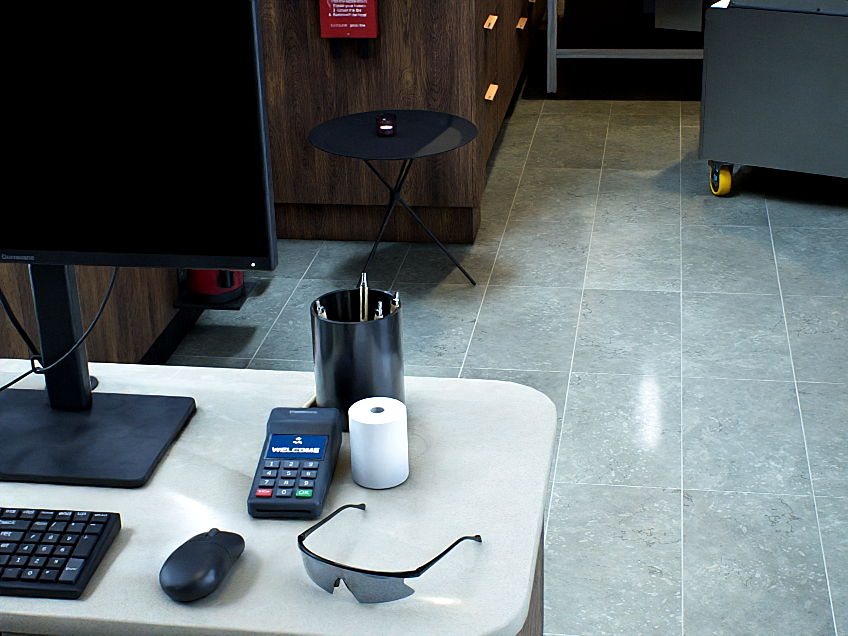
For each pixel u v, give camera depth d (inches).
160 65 57.31
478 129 190.37
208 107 57.70
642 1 291.52
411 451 64.65
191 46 56.80
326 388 66.05
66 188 60.11
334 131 179.66
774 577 122.22
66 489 62.49
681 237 195.82
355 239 198.14
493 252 192.80
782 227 198.21
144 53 57.22
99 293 143.70
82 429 66.48
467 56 184.73
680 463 140.20
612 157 228.86
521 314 173.90
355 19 183.24
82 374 67.56
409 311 175.71
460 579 55.39
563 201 210.54
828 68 193.58
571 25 273.65
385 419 60.68
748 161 203.95
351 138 176.75
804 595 119.73
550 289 180.67
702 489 135.65
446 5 182.54
